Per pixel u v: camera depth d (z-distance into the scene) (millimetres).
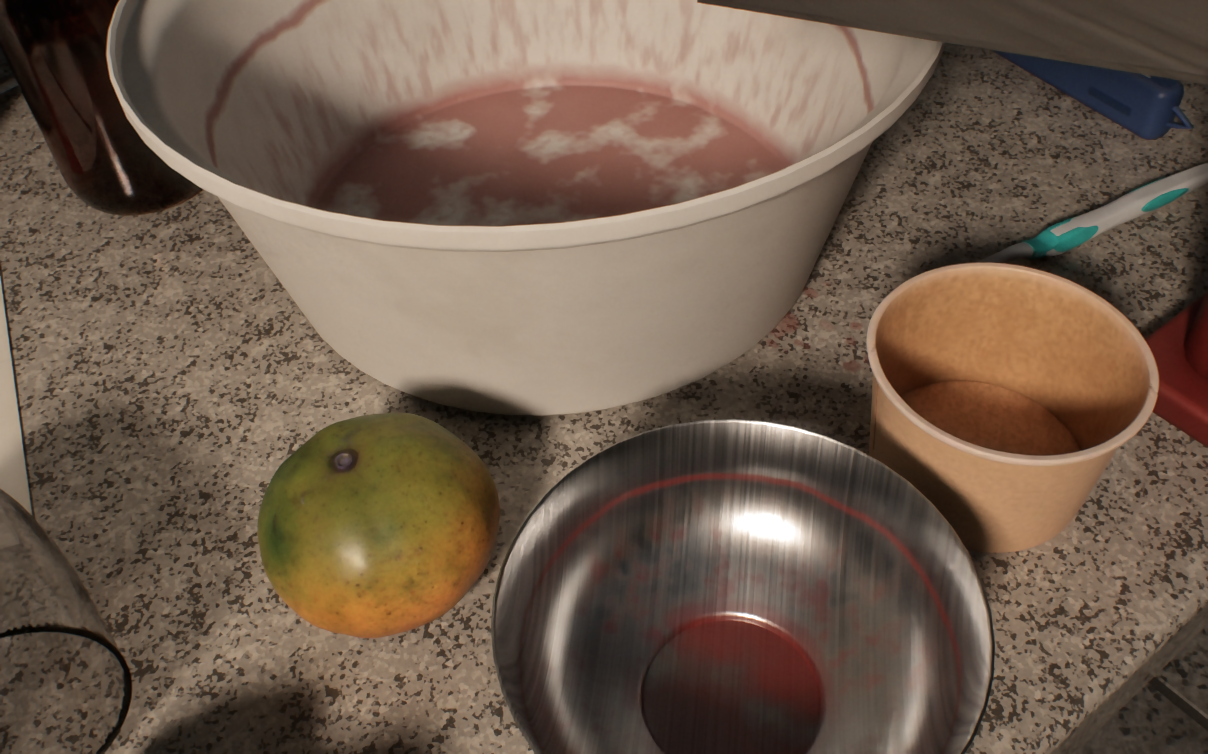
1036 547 402
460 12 588
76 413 462
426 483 352
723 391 460
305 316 499
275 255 409
